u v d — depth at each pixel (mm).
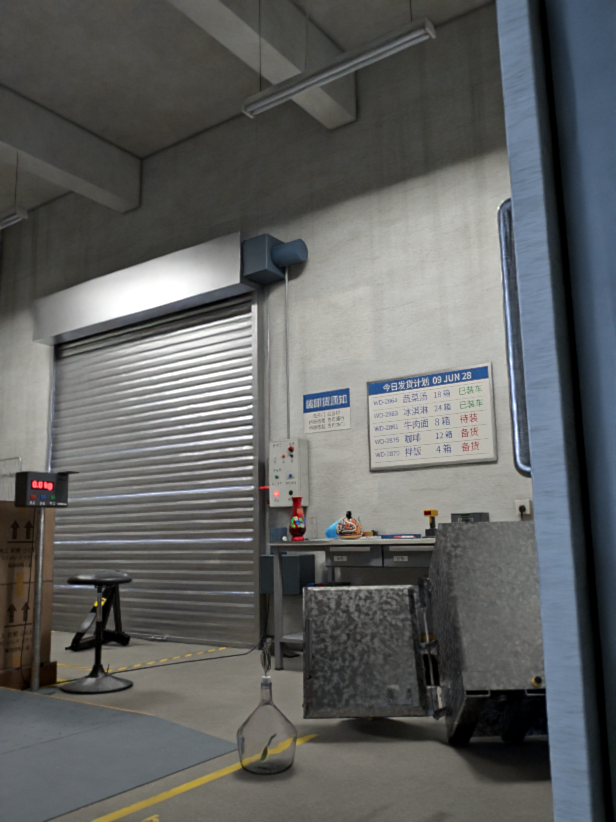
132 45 5410
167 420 6317
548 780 2403
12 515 4163
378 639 3137
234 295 5968
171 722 3094
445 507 4756
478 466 4661
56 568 6911
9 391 7857
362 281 5363
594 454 786
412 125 5282
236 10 4437
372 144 5469
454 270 4937
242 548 5619
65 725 3017
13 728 2979
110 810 2213
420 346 5015
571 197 836
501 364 4658
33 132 6040
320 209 5679
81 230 7469
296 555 5152
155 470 6310
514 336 916
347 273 5451
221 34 4594
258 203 6072
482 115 4962
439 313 4962
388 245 5271
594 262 812
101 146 6642
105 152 6675
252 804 2246
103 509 6628
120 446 6629
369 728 3114
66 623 6706
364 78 5592
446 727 2902
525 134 834
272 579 5246
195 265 5980
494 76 4946
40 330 7143
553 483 766
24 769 2488
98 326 6749
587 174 829
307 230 5728
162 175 6835
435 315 4978
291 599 5370
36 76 5744
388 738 2953
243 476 5730
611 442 777
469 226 4913
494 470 4596
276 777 2497
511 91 851
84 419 6982
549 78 894
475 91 5017
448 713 2869
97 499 6697
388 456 5032
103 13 5069
